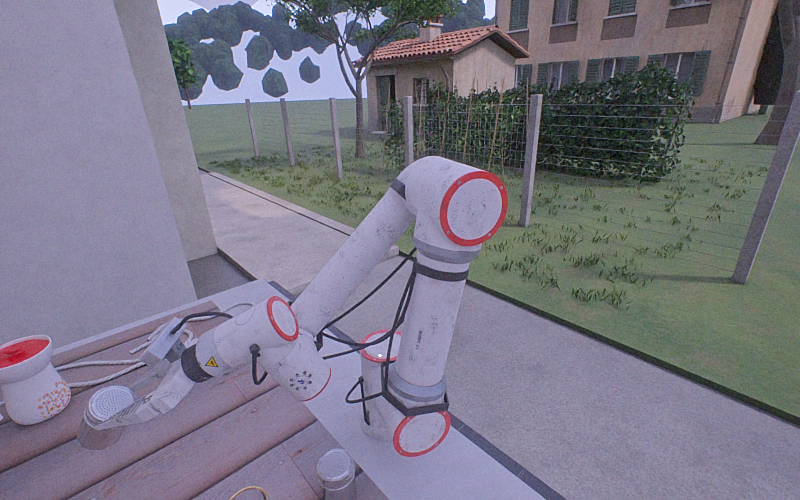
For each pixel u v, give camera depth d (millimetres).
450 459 820
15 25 1665
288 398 998
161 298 2360
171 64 3483
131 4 3191
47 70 1767
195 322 1348
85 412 627
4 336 1924
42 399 935
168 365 671
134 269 2221
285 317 618
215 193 6445
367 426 878
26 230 1870
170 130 3617
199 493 768
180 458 844
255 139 9930
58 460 850
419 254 635
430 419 699
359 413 917
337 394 1007
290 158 8613
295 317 651
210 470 815
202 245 4096
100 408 687
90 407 622
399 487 767
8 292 1888
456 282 625
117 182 2055
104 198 2037
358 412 948
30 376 912
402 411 677
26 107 1755
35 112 1779
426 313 639
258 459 835
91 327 2159
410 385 683
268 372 625
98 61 1874
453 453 833
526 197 4356
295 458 834
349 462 715
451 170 576
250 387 1041
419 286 638
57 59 1779
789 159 2694
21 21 1674
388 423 706
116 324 2237
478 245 608
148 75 3395
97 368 1136
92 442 643
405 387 683
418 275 638
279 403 983
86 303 2113
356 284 733
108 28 1865
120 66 1933
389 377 711
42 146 1826
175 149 3687
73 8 1767
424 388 682
